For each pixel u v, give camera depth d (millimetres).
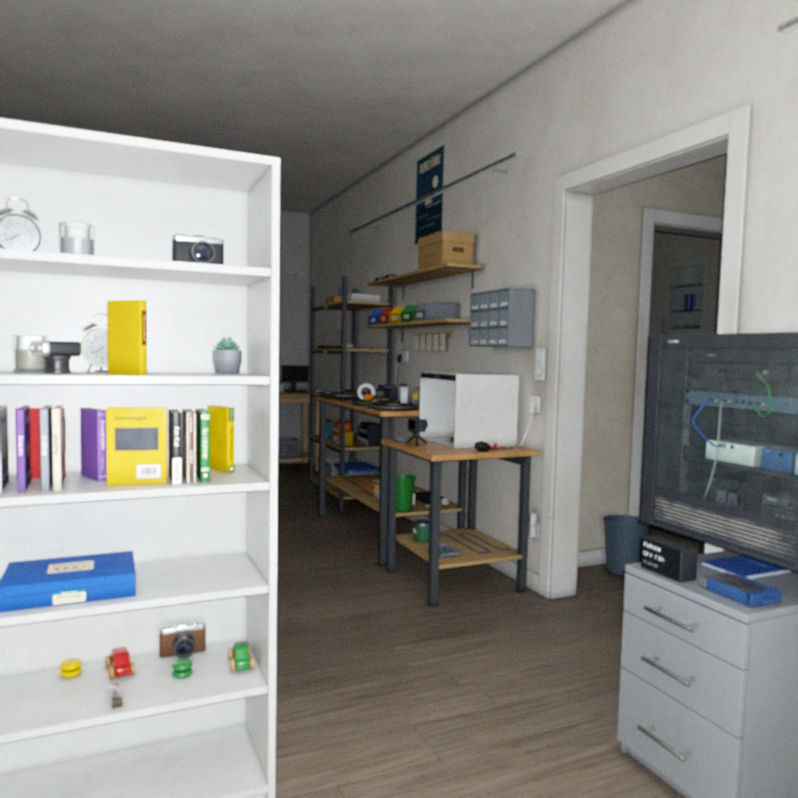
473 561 3286
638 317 3894
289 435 7245
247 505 1941
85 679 1723
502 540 3746
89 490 1530
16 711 1565
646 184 3848
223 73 3619
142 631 1865
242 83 3748
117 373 1581
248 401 1910
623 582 3610
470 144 4024
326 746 2048
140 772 1767
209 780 1740
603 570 3807
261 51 3343
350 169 5457
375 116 4225
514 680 2491
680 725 1818
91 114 4299
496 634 2900
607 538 3765
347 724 2172
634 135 2777
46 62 3527
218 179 1754
